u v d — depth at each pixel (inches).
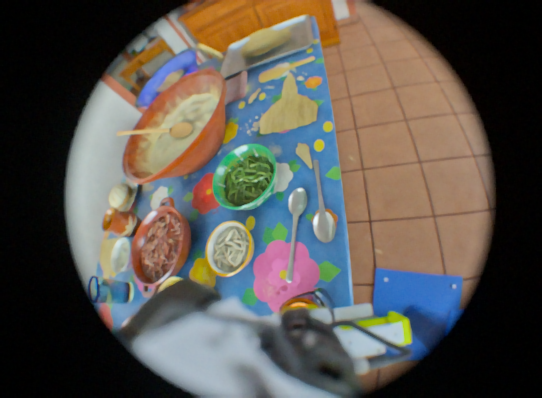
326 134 17.44
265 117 21.06
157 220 19.54
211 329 2.34
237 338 2.41
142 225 19.03
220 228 15.89
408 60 53.24
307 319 4.87
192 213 20.08
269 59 24.92
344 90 57.92
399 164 43.06
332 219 13.89
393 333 5.56
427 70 49.28
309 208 15.31
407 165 42.17
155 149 23.98
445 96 44.34
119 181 40.96
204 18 58.64
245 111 23.37
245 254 14.43
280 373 2.74
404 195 40.09
